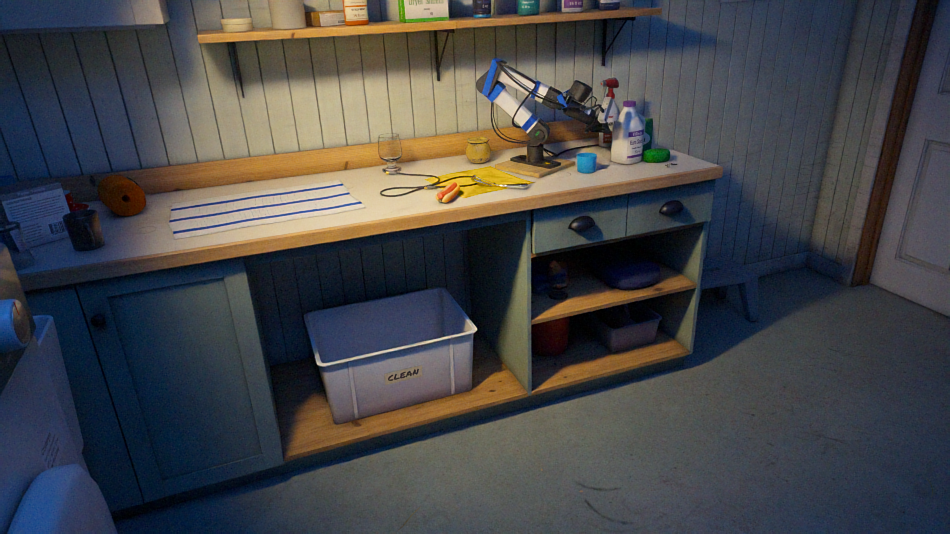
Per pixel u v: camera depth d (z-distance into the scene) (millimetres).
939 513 1988
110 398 1857
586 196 2152
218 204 2115
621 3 2653
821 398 2524
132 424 1907
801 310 3175
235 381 1982
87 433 1870
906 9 2863
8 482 687
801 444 2285
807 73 3136
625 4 2661
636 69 2792
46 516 671
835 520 1971
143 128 2197
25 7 1714
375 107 2448
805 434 2333
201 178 2303
